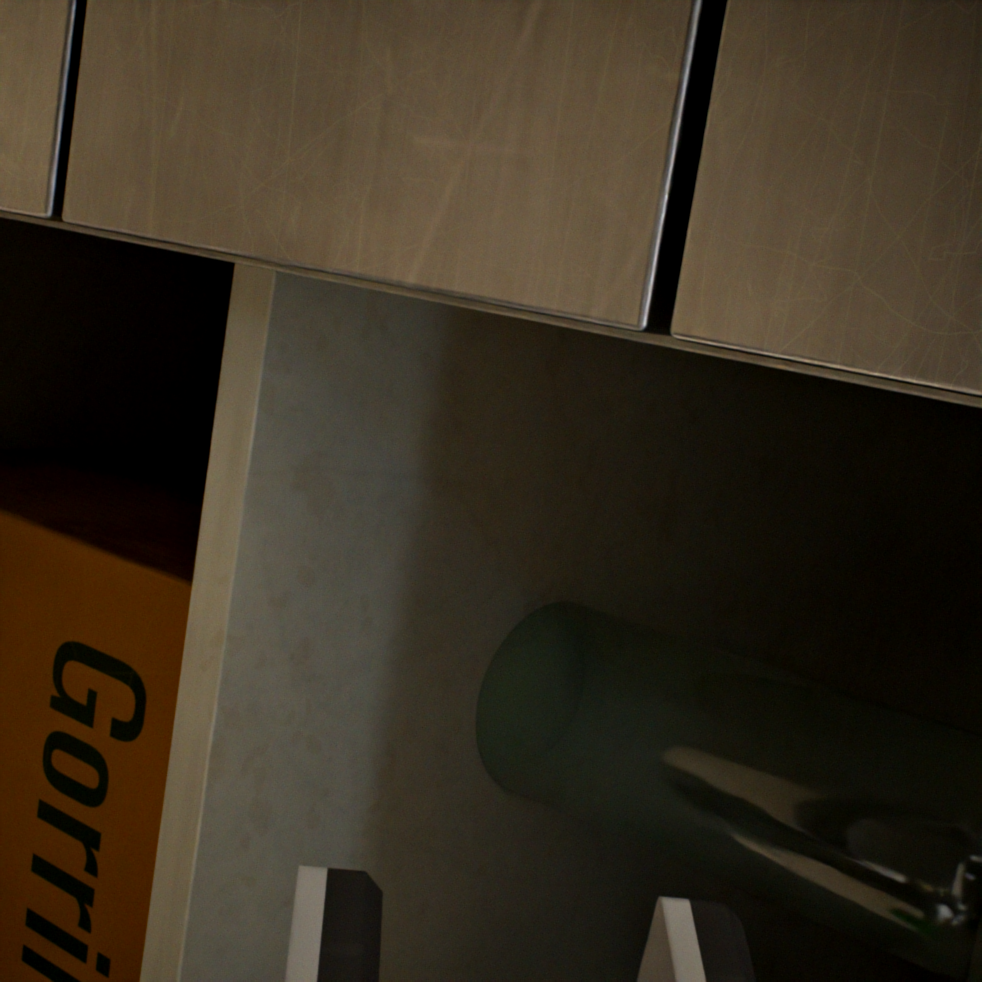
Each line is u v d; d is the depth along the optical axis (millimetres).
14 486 778
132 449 923
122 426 925
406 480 552
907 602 826
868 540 784
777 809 777
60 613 704
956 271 324
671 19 365
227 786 523
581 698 648
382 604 556
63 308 882
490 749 614
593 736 659
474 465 574
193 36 468
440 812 601
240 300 502
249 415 501
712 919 182
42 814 716
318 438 519
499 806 625
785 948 812
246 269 500
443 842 606
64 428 898
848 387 741
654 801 700
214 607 512
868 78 336
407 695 575
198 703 518
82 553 692
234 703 518
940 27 326
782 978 816
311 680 540
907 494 802
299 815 549
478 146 401
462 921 624
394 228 420
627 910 703
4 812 734
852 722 811
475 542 583
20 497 757
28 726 721
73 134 504
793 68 346
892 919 891
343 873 182
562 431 604
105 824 688
